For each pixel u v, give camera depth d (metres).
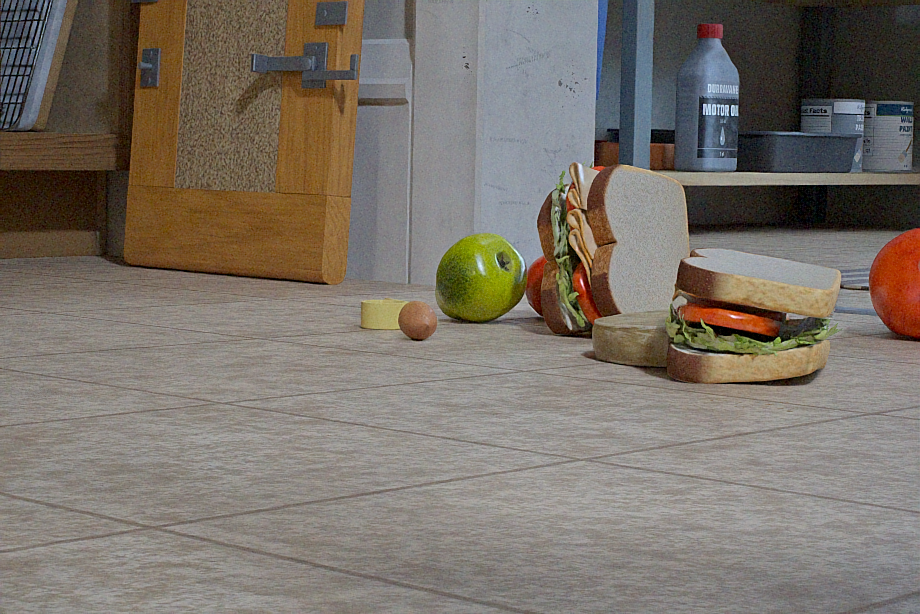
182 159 2.127
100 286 1.907
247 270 2.056
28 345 1.376
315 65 1.986
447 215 1.995
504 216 2.000
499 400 1.141
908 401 1.177
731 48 3.711
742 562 0.714
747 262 1.289
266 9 2.047
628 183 1.510
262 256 2.038
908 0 3.611
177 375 1.225
